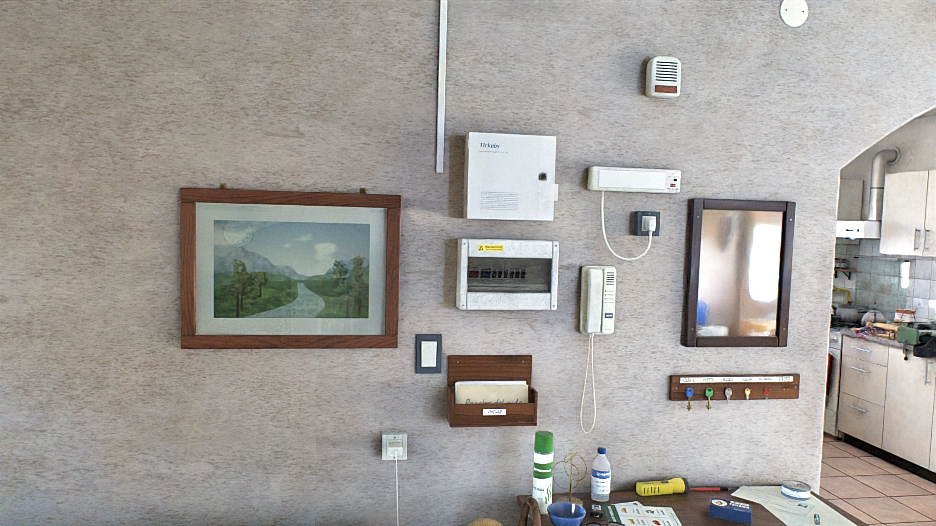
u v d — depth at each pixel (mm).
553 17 1978
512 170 1911
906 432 4492
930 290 5003
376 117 1919
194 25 1824
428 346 1980
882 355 4709
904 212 4854
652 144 2056
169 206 1849
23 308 1809
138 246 1844
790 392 2175
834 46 2127
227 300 1884
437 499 2031
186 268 1847
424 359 1985
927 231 4654
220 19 1834
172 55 1821
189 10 1820
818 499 2080
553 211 1939
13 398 1822
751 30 2079
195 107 1840
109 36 1793
